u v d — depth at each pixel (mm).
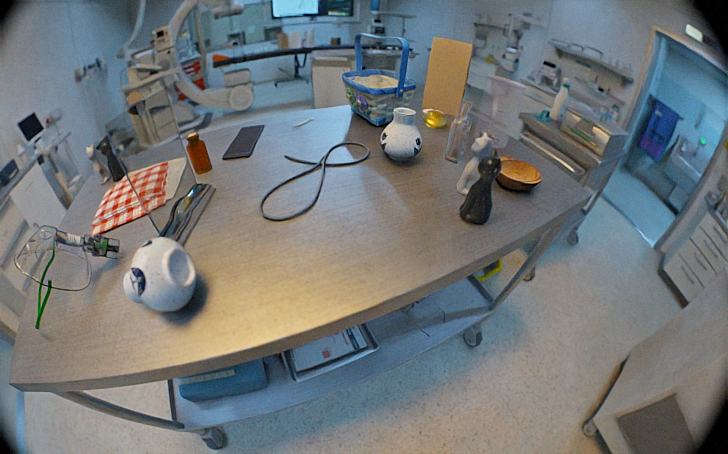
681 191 1821
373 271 301
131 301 244
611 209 1948
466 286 973
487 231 354
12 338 495
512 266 1414
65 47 1092
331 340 801
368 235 343
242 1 3449
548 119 1015
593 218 1807
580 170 841
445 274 298
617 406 499
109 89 2308
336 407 877
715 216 573
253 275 290
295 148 526
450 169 480
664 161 2168
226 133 605
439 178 453
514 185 419
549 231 576
